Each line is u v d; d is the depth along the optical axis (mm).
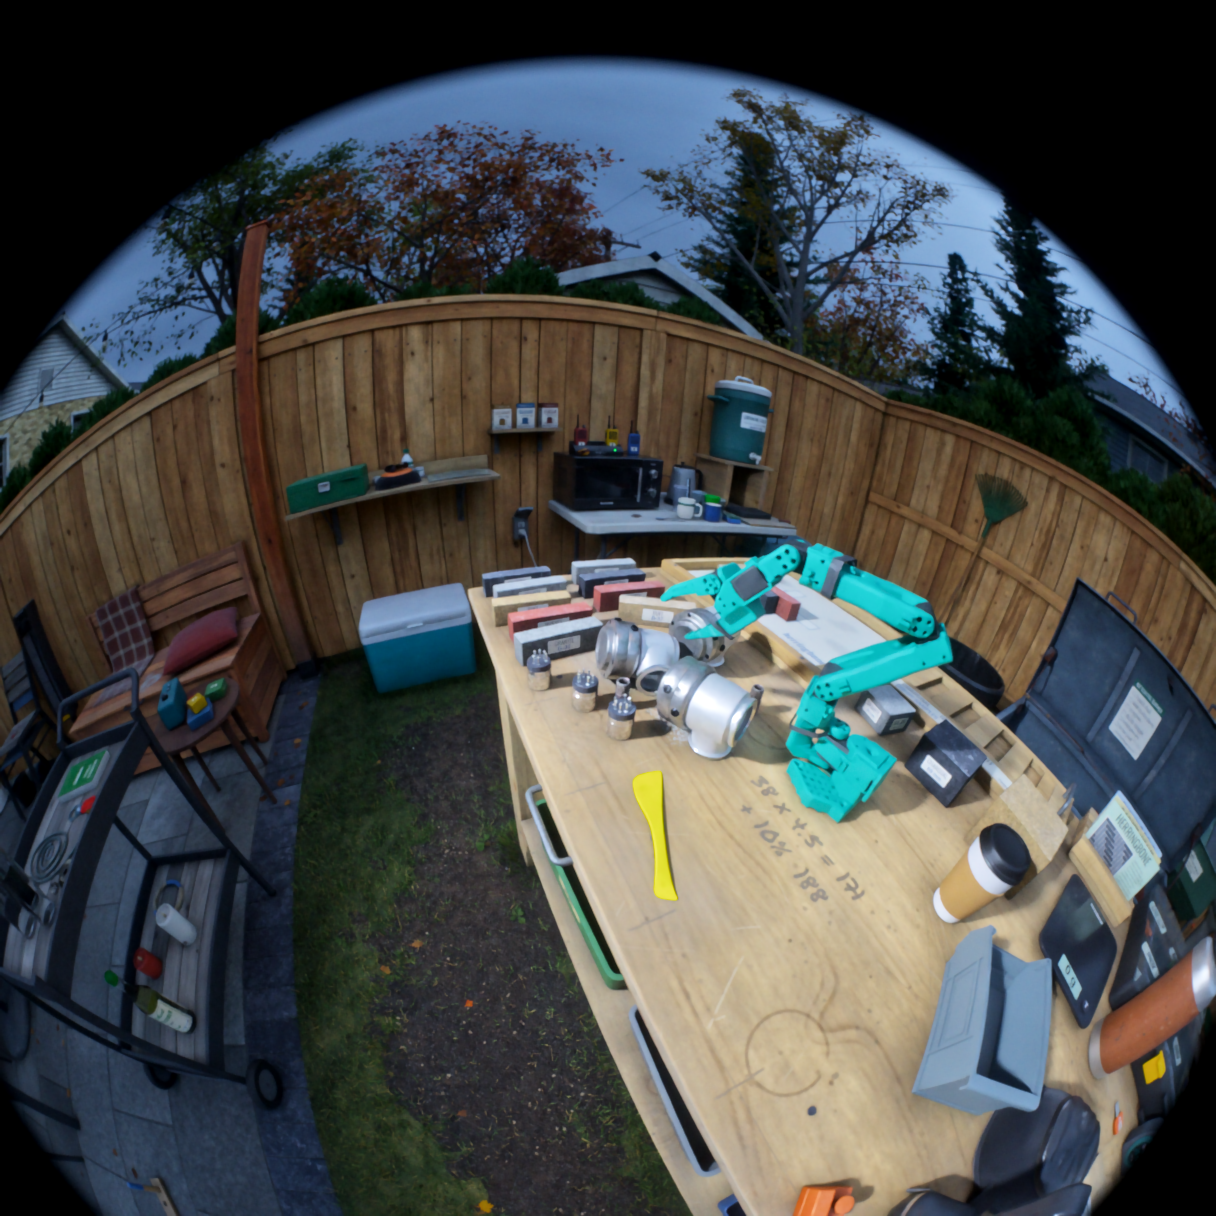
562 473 1765
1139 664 645
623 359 1604
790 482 2423
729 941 313
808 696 391
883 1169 148
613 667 518
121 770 512
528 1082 821
